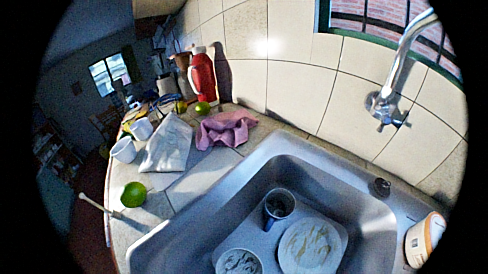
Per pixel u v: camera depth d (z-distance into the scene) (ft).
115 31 3.007
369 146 0.648
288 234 0.703
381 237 0.272
